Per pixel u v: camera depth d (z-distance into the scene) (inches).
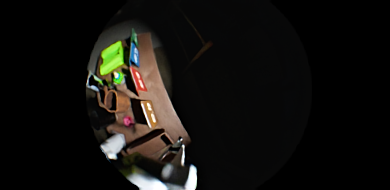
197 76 39.82
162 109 16.79
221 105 34.48
